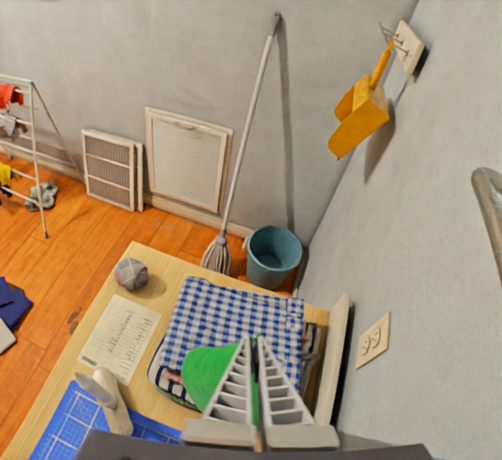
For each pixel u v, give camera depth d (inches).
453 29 20.31
